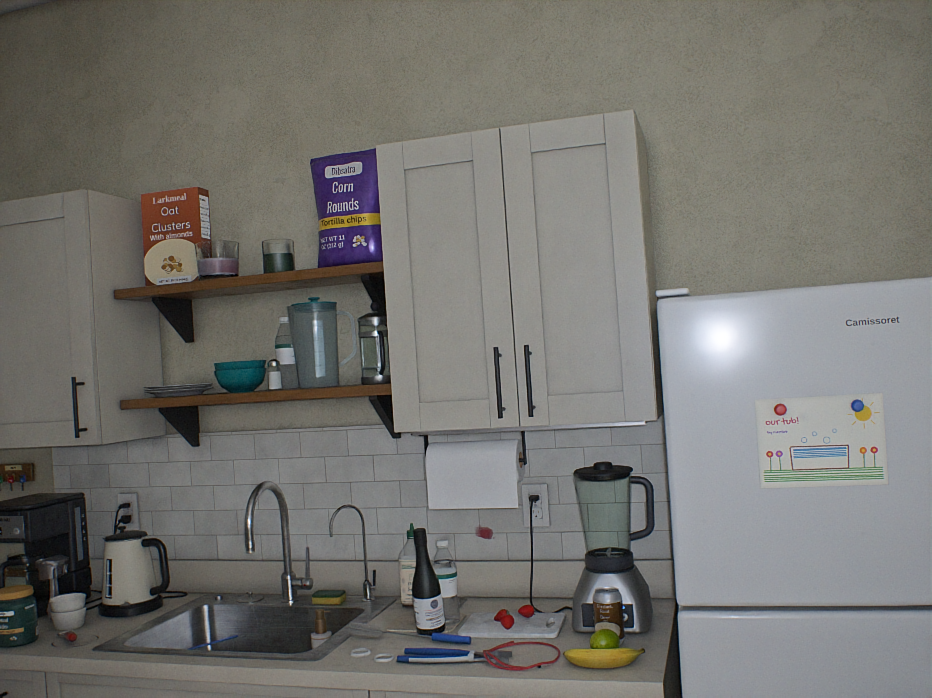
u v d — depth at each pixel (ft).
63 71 9.294
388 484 8.233
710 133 7.449
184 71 8.874
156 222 8.500
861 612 4.994
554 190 6.782
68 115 9.274
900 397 4.921
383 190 7.145
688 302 5.247
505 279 6.864
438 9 8.120
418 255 7.090
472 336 6.966
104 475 9.113
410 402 7.083
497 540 7.943
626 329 6.607
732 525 5.177
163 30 8.945
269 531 8.579
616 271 6.626
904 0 7.015
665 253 7.557
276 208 8.584
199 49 8.826
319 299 8.457
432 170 7.056
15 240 8.209
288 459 8.519
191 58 8.851
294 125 8.529
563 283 6.765
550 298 6.793
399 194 7.106
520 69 7.906
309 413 8.488
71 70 9.265
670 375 5.277
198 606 8.231
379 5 8.283
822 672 5.035
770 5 7.307
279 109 8.574
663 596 7.494
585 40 7.743
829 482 5.025
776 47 7.296
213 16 8.781
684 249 7.512
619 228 6.619
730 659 5.179
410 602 7.720
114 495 9.079
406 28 8.208
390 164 7.127
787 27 7.270
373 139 8.301
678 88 7.521
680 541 5.261
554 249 6.783
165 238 8.474
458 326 6.998
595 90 7.720
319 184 8.009
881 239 7.075
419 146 7.059
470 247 6.969
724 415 5.190
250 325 8.664
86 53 9.211
